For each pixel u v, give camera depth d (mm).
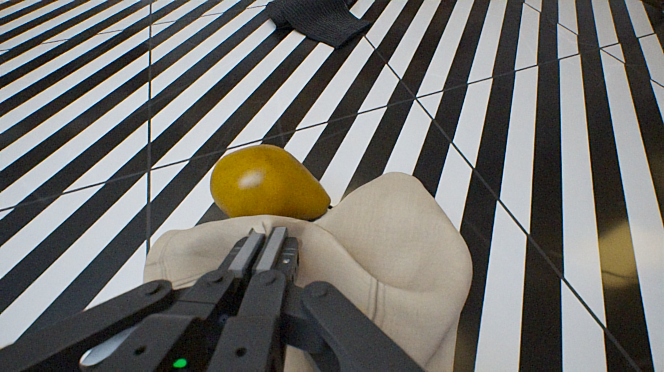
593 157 239
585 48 335
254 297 78
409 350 117
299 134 254
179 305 75
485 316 168
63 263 187
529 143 248
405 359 60
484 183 224
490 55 326
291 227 138
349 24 358
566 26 364
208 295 79
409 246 176
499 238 197
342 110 273
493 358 156
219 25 367
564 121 264
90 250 192
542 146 246
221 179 159
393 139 251
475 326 165
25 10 391
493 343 160
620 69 310
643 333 163
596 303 172
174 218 206
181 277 177
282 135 254
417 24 368
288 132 256
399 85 295
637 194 217
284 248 114
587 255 190
